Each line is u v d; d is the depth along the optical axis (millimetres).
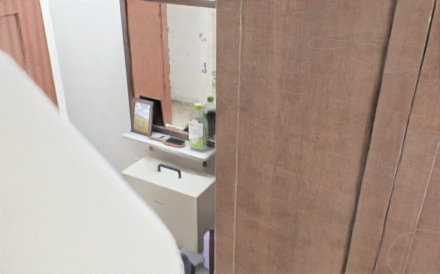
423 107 893
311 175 1105
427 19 826
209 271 1819
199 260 1852
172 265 247
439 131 896
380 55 903
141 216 245
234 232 1321
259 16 1006
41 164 177
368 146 996
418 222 1008
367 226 1072
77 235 180
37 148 179
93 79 2238
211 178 1941
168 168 1944
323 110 1017
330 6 915
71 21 2153
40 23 1891
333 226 1133
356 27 905
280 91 1055
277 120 1092
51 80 2014
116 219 211
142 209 260
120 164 2400
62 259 168
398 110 921
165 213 1937
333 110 1005
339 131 1018
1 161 160
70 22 2159
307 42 972
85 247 181
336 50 946
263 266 1322
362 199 1049
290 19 971
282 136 1103
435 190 957
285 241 1237
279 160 1137
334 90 984
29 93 196
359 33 907
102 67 2170
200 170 2108
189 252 1897
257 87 1083
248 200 1247
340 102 988
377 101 944
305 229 1184
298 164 1112
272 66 1039
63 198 181
